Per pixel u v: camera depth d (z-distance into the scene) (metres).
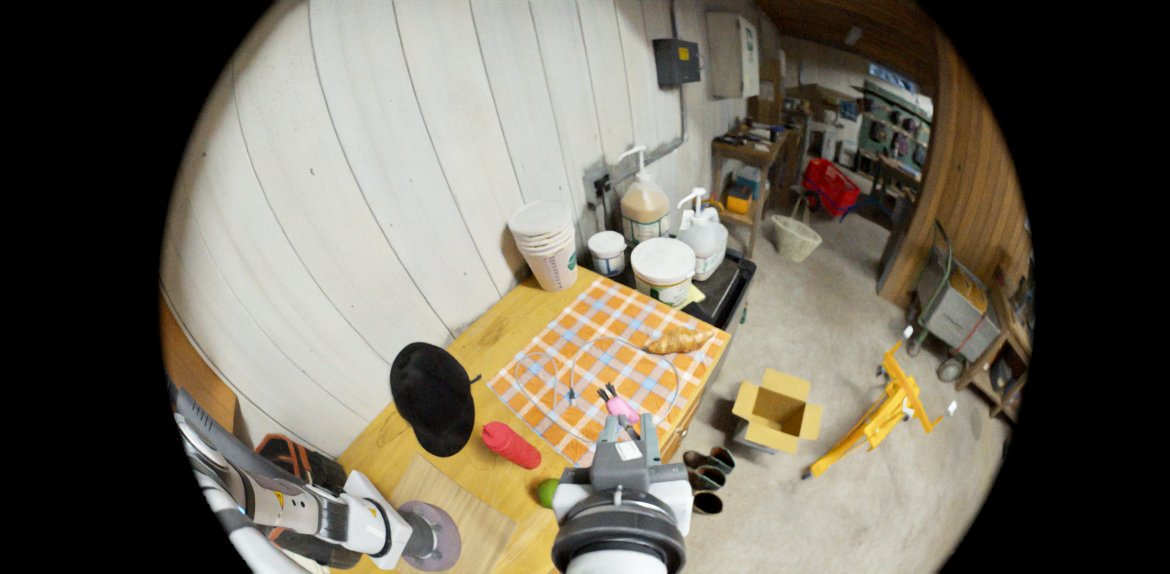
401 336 0.641
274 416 0.323
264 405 0.296
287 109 0.194
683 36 0.993
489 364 0.713
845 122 3.009
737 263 0.962
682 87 1.143
